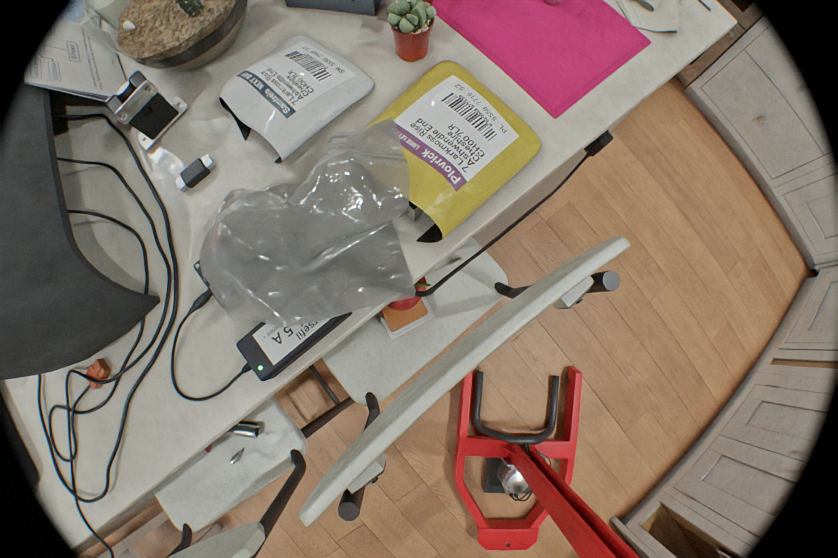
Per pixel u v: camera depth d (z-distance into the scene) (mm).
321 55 373
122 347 337
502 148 339
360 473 258
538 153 370
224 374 334
